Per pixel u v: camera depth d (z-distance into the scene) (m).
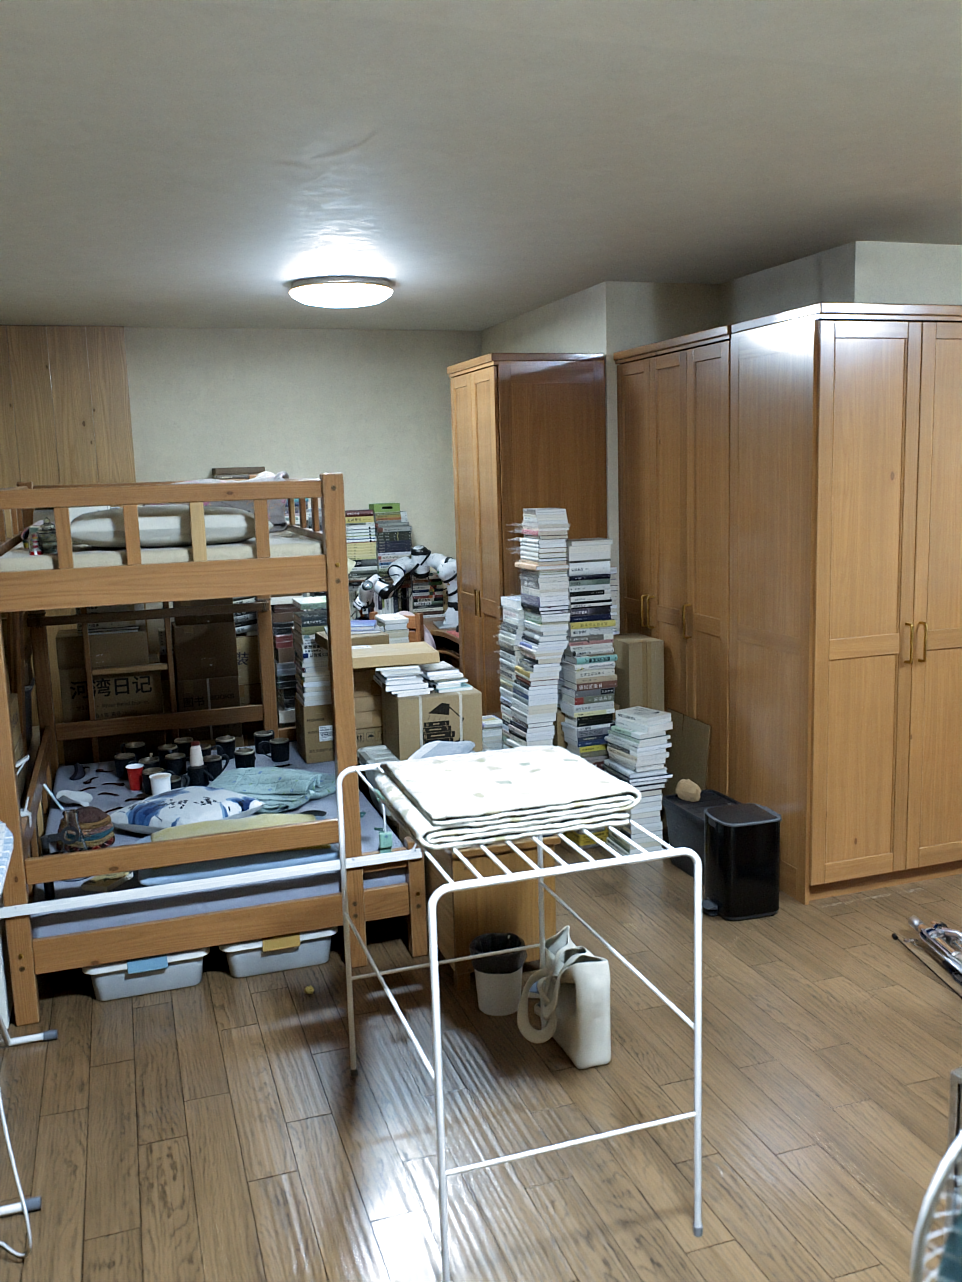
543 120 2.903
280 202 3.698
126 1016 3.611
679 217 4.112
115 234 4.109
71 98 2.625
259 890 3.827
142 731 5.585
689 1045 3.326
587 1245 2.489
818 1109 2.980
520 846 3.696
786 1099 3.031
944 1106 2.977
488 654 5.843
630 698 5.252
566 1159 2.799
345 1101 3.086
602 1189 2.679
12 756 3.445
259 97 2.658
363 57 2.421
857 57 2.512
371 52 2.393
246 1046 3.399
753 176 3.546
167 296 5.565
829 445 4.061
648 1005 3.578
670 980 3.746
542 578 4.999
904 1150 2.794
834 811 4.307
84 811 4.181
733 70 2.572
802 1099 3.029
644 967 3.848
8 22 2.179
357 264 4.856
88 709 5.617
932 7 2.243
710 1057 3.256
